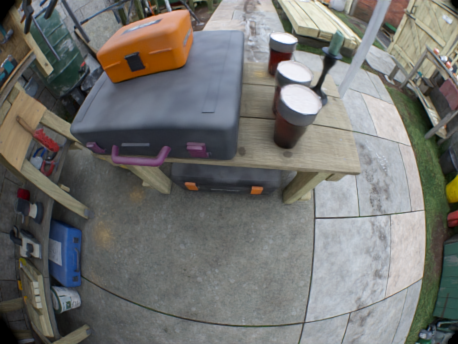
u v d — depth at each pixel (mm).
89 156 967
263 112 471
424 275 537
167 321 607
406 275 588
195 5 2053
